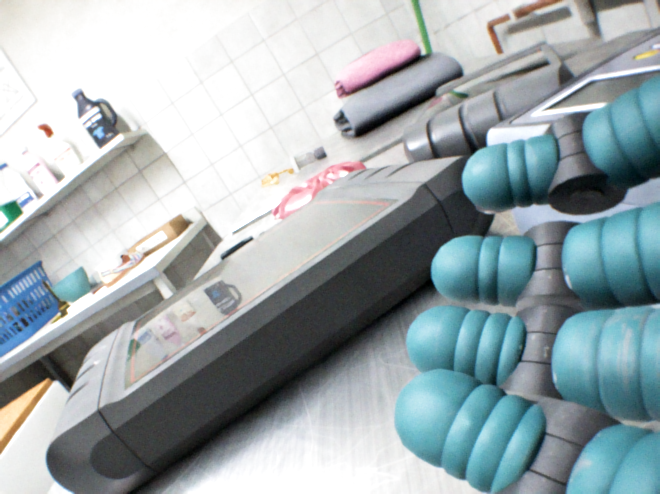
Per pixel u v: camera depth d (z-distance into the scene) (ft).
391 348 0.507
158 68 5.350
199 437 0.541
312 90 5.301
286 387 0.563
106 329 7.513
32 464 3.720
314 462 0.416
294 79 5.257
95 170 5.930
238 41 5.087
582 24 1.641
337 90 2.969
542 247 0.228
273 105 5.443
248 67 5.235
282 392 0.558
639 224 0.178
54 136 5.448
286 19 4.906
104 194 6.277
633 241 0.178
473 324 0.210
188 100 5.507
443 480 0.319
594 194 0.220
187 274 6.802
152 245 5.713
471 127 0.827
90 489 0.530
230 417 0.548
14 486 3.394
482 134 0.821
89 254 6.807
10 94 5.629
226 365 0.518
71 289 5.837
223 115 5.566
